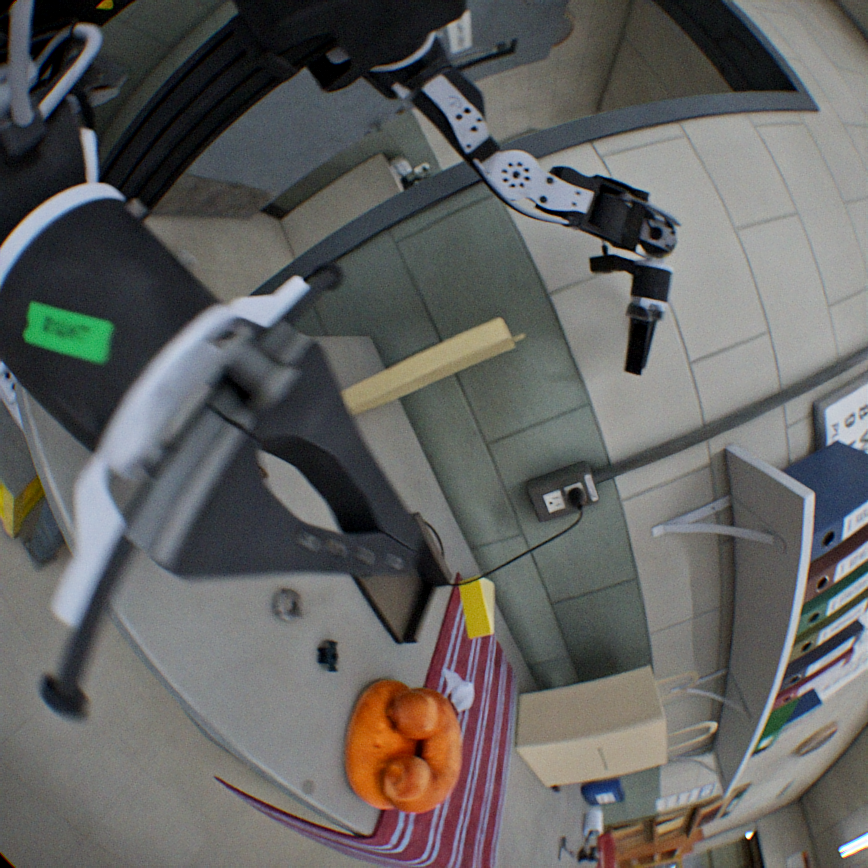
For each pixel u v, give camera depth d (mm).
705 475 549
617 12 790
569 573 661
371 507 116
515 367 578
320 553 94
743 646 542
